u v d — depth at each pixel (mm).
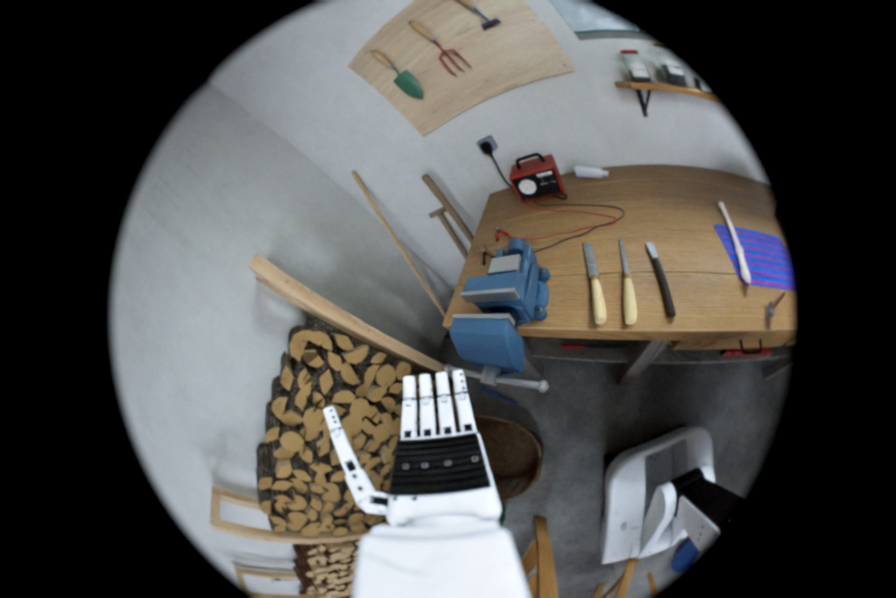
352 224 1107
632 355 548
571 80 226
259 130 407
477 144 597
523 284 347
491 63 258
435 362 1221
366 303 1225
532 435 740
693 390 459
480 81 340
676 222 247
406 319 1485
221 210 423
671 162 257
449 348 1715
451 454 131
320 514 537
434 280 1715
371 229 1221
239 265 584
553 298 417
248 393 608
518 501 789
